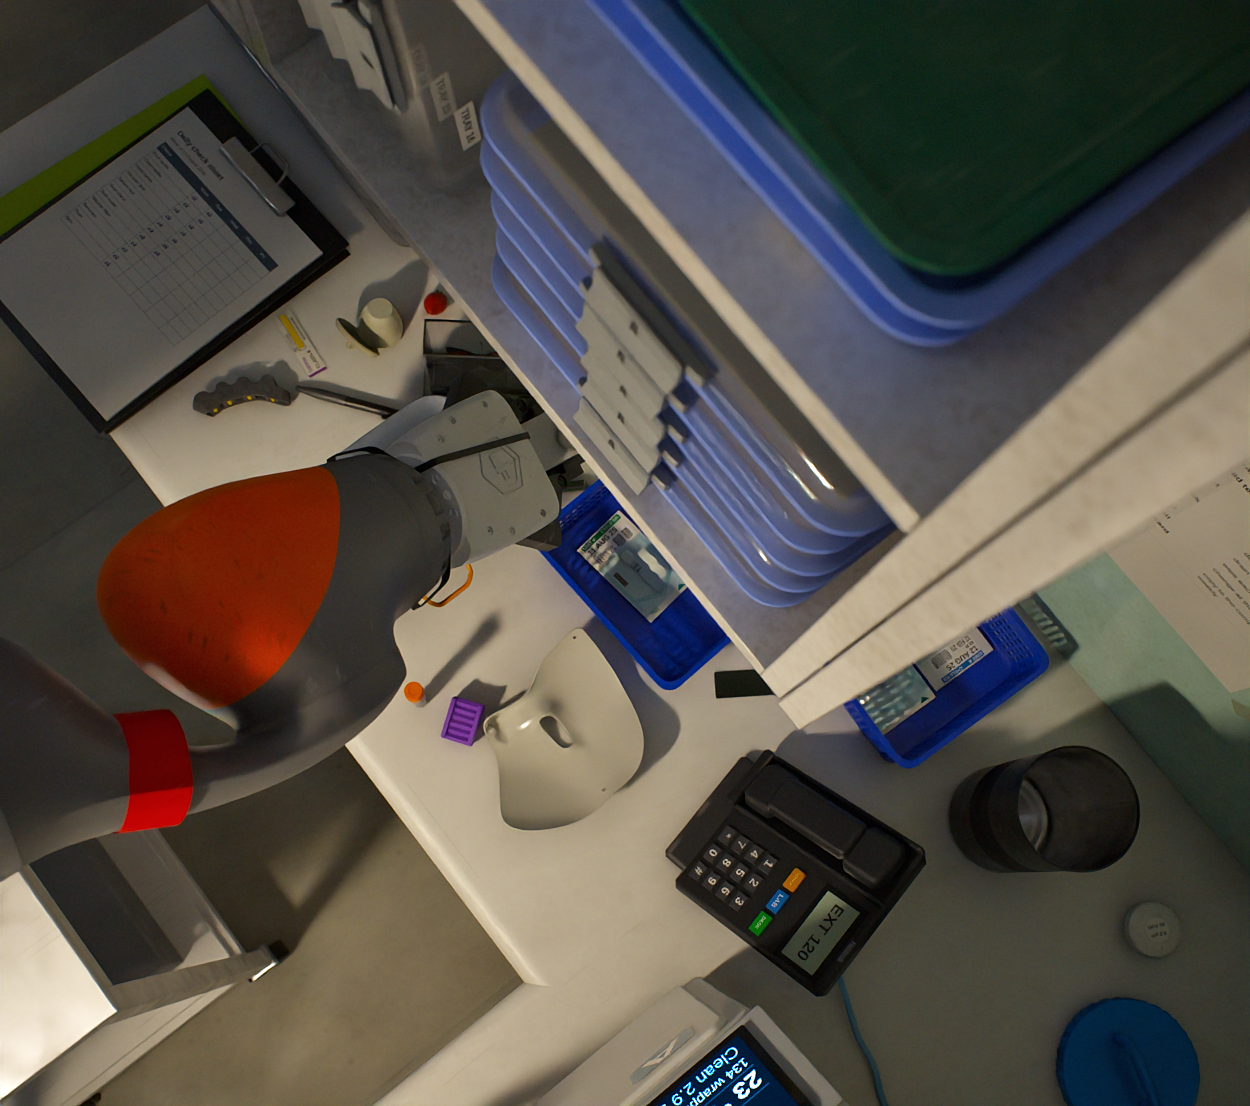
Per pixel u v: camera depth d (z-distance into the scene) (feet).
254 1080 6.779
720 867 4.143
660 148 1.451
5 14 7.923
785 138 1.291
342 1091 6.790
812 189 1.279
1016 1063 4.184
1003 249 1.216
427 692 4.327
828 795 4.112
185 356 4.442
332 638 2.461
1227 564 3.315
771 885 4.046
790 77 1.307
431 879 7.028
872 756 4.359
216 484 4.432
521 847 4.241
